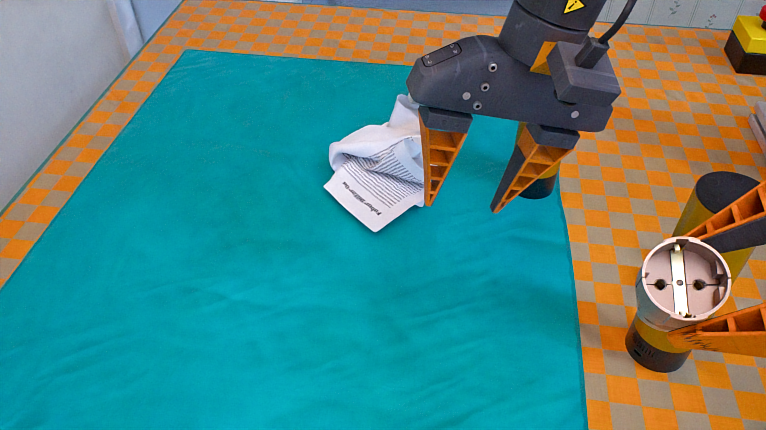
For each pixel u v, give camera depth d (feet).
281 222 2.097
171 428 1.562
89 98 3.732
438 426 1.563
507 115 1.448
